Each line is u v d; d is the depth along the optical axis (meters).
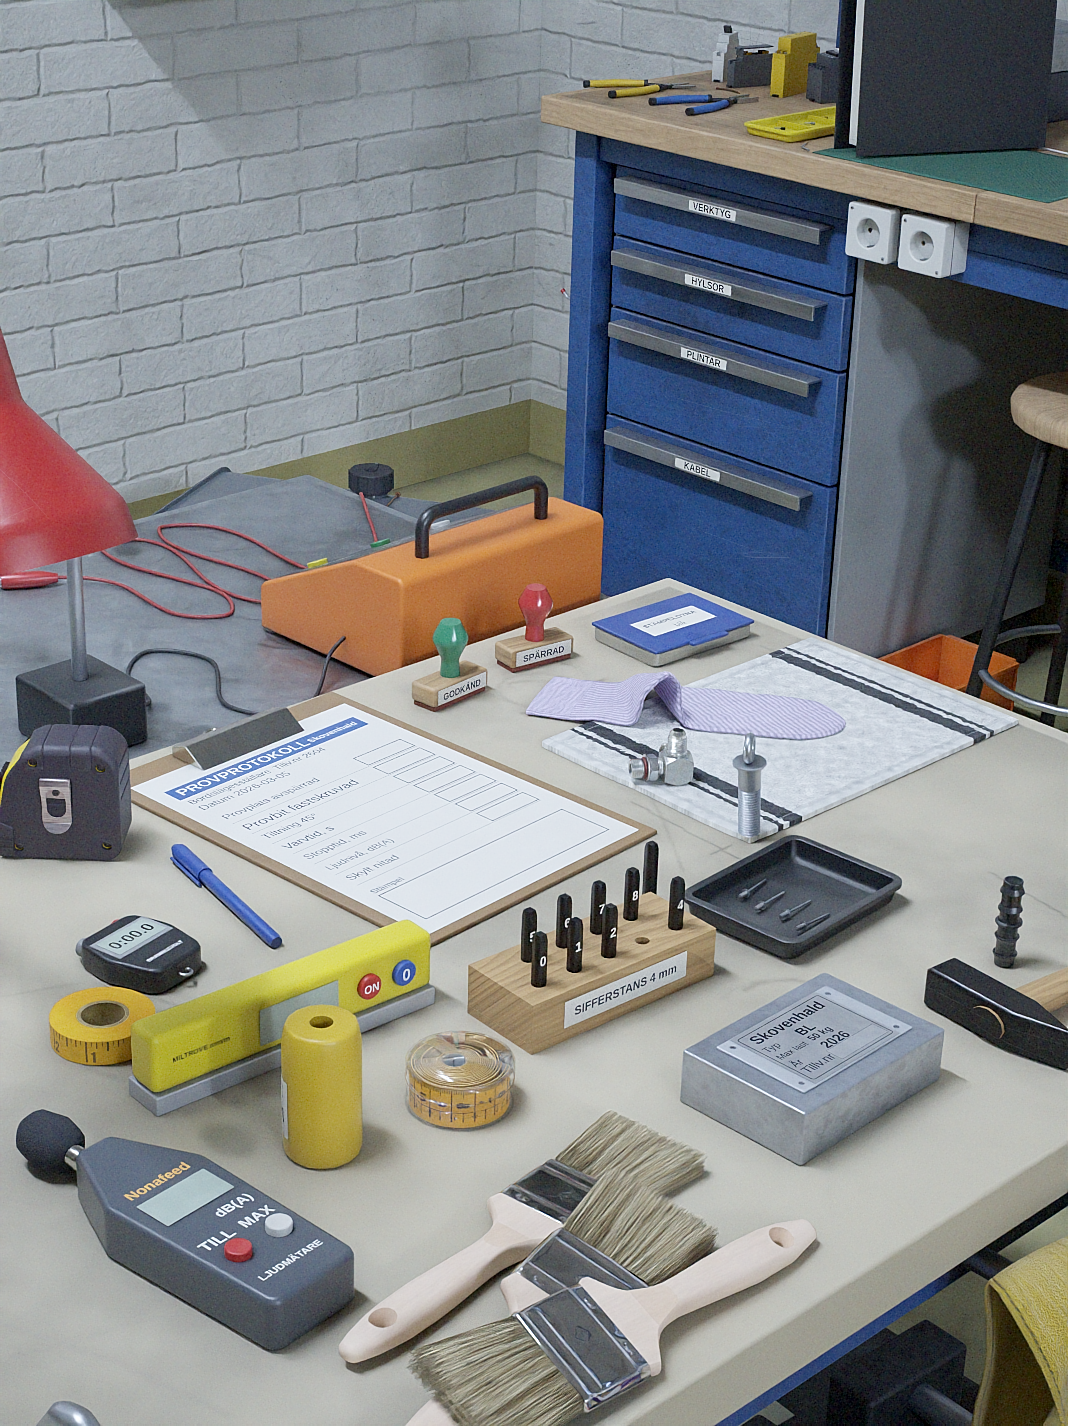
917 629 3.807
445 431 4.813
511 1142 1.387
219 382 4.393
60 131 4.004
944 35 3.287
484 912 1.618
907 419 3.615
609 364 3.822
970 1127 1.412
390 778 1.794
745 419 3.644
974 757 1.860
